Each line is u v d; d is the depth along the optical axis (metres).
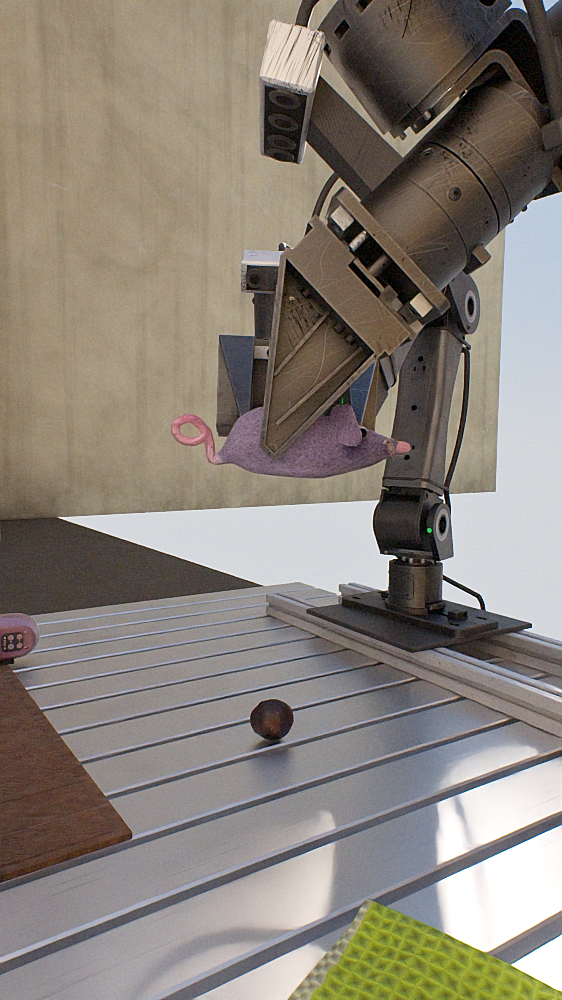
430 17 0.303
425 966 0.312
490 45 0.344
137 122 9.346
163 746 0.546
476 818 0.446
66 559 5.851
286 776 0.498
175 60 9.591
